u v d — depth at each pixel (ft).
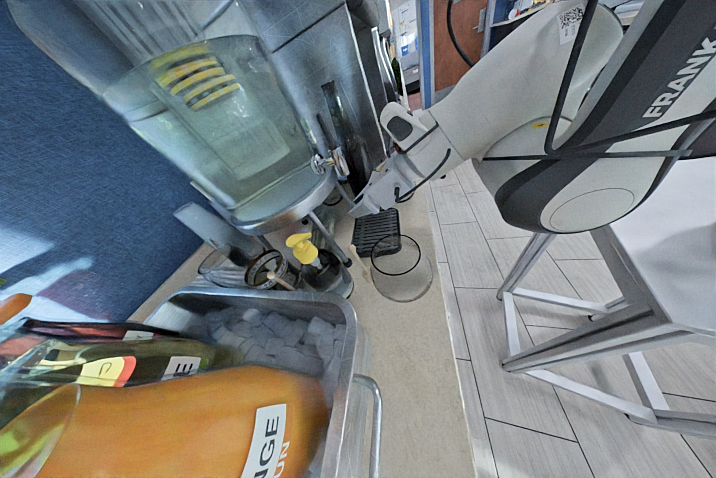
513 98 0.516
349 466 0.459
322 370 0.763
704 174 1.042
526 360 1.880
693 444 1.774
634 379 1.943
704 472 1.671
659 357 2.192
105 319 1.197
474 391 2.529
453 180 6.010
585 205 0.450
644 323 0.806
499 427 2.245
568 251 3.340
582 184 0.432
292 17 0.998
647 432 1.896
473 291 3.431
